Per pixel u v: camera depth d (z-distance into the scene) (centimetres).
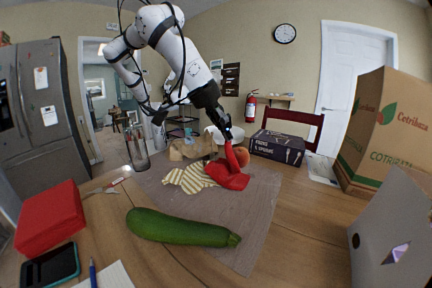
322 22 77.7
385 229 5.2
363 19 43.6
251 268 12.3
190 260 13.8
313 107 122.9
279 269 11.5
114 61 31.1
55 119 65.5
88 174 104.7
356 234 11.7
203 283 11.2
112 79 400.6
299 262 11.7
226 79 183.8
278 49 124.6
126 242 14.7
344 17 58.4
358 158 19.9
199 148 49.6
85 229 14.2
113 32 124.7
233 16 138.5
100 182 27.6
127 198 24.1
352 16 51.1
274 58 132.1
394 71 8.0
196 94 23.4
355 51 73.0
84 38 94.0
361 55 69.7
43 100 51.6
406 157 9.2
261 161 41.9
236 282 10.7
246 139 63.9
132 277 9.8
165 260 13.3
